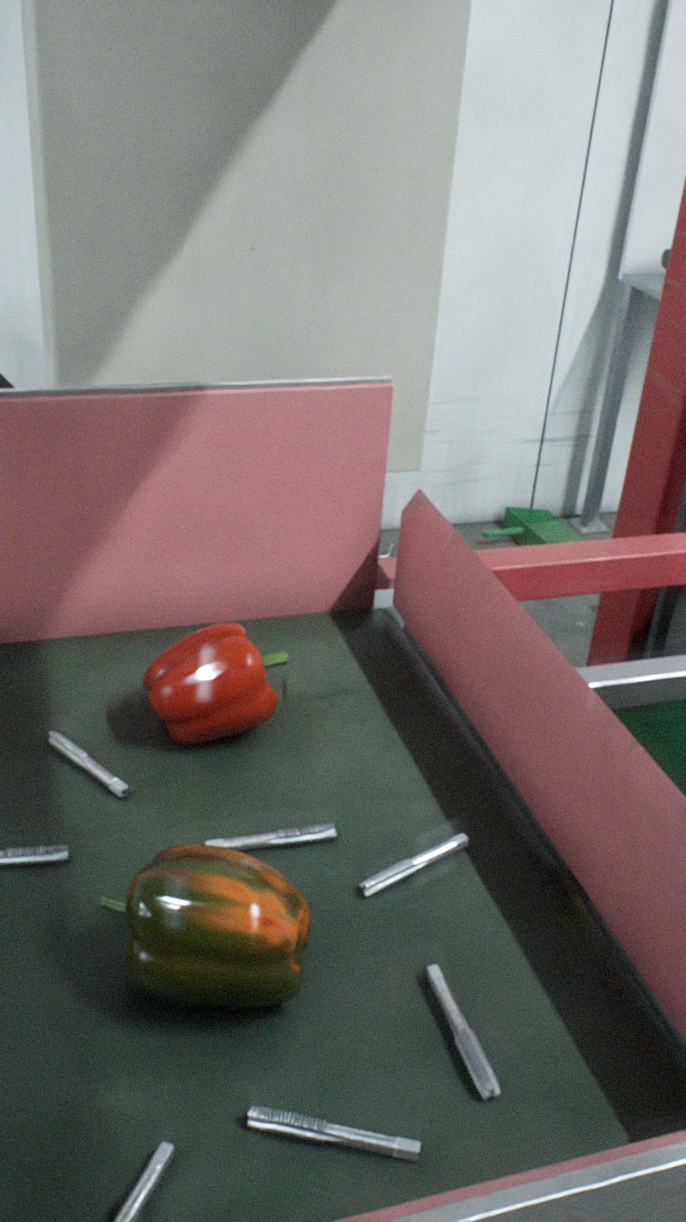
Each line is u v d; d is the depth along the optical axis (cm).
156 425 82.6
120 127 97.0
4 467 80.8
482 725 80.1
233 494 87.2
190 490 86.0
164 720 76.2
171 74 96.1
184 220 102.3
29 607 86.8
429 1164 51.9
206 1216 49.1
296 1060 56.3
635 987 63.1
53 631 88.4
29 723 78.9
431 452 331.9
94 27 92.7
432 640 87.9
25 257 272.0
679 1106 55.6
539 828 78.9
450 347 317.1
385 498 335.0
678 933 58.2
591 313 325.1
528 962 62.9
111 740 77.9
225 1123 53.1
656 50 293.0
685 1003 58.2
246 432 85.0
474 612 79.6
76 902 64.6
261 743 78.7
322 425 86.6
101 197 99.3
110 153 97.7
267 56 97.7
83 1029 57.1
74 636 89.1
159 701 75.2
